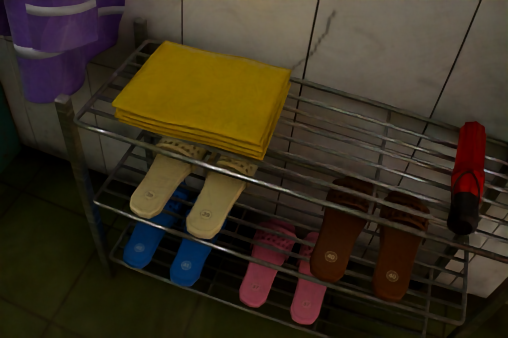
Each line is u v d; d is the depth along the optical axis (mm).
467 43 714
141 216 858
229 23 840
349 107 884
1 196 1223
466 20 688
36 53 747
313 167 995
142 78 751
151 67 773
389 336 1068
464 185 647
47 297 1044
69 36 738
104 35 922
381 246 852
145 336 1013
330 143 963
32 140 1327
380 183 698
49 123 1238
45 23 709
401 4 709
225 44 875
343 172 707
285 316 1083
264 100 741
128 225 1095
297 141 742
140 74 758
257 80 774
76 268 1108
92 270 1110
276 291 1127
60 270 1098
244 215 1163
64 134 745
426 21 714
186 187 924
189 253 1040
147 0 859
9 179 1268
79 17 737
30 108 1220
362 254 1185
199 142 713
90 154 1273
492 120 794
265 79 778
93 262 1125
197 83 753
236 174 681
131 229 1205
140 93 725
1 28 759
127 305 1059
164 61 787
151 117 694
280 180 1091
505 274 1064
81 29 751
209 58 804
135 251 1028
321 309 1104
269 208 1177
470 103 787
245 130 692
